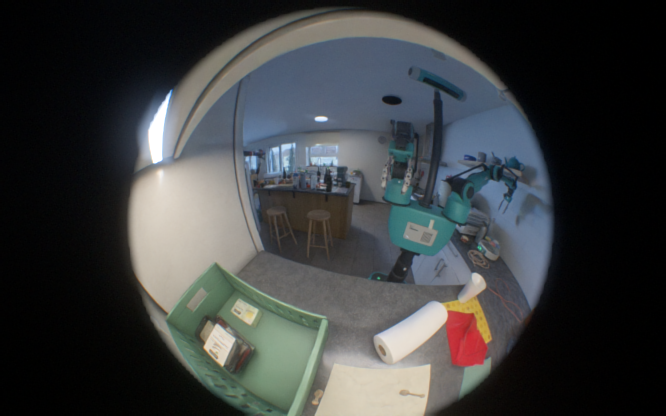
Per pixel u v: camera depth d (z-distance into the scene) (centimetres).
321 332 16.7
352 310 35.1
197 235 23.7
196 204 22.5
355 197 367.1
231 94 17.8
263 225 248.6
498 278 30.1
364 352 22.0
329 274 49.0
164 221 10.3
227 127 25.0
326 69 62.4
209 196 27.4
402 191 31.0
